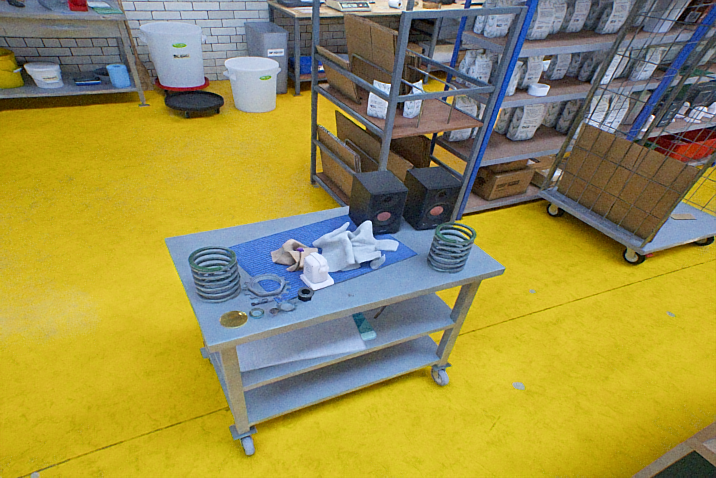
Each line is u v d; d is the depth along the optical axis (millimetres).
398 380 2086
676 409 2057
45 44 4476
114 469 1721
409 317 1784
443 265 1464
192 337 2227
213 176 3509
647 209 2673
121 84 4376
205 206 3166
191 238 1572
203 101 4446
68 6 4022
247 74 4283
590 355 2270
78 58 4643
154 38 4336
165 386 2004
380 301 1377
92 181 3350
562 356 2254
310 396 1787
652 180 2541
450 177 1608
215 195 3289
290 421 1899
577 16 2687
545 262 2851
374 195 1486
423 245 1609
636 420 1998
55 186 3268
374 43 2551
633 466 1839
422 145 2750
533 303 2546
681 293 2683
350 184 3058
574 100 3149
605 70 2608
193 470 1727
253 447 1735
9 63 4082
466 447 1851
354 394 2015
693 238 2822
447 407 1990
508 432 1914
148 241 2817
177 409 1919
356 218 1653
